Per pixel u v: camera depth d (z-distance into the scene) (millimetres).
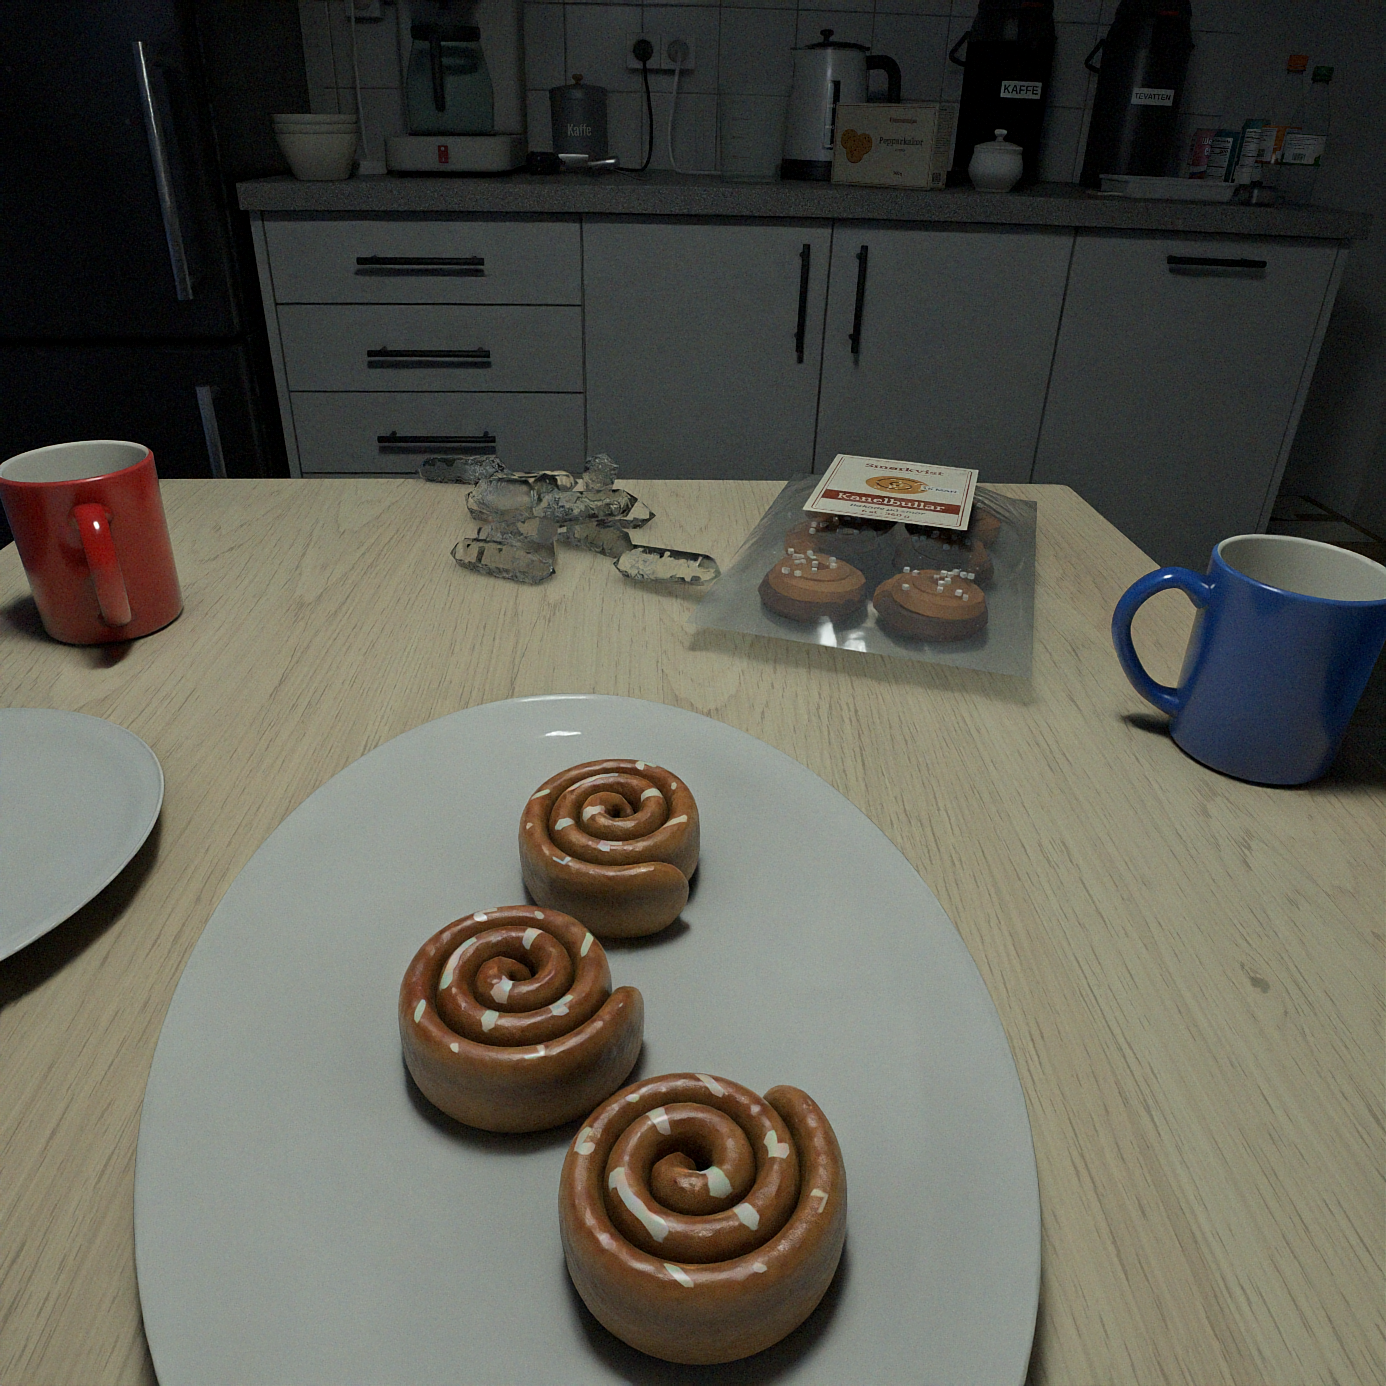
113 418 1637
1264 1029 337
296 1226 258
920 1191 269
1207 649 460
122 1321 246
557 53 1937
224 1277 238
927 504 612
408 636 577
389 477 1798
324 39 1906
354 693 520
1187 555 1936
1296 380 1774
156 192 1476
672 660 559
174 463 1679
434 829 405
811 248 1638
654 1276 223
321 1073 303
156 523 557
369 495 785
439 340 1685
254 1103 288
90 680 526
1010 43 1755
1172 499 1878
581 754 447
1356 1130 302
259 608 605
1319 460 2418
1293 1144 298
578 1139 256
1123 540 736
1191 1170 290
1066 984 354
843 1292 248
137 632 563
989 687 540
